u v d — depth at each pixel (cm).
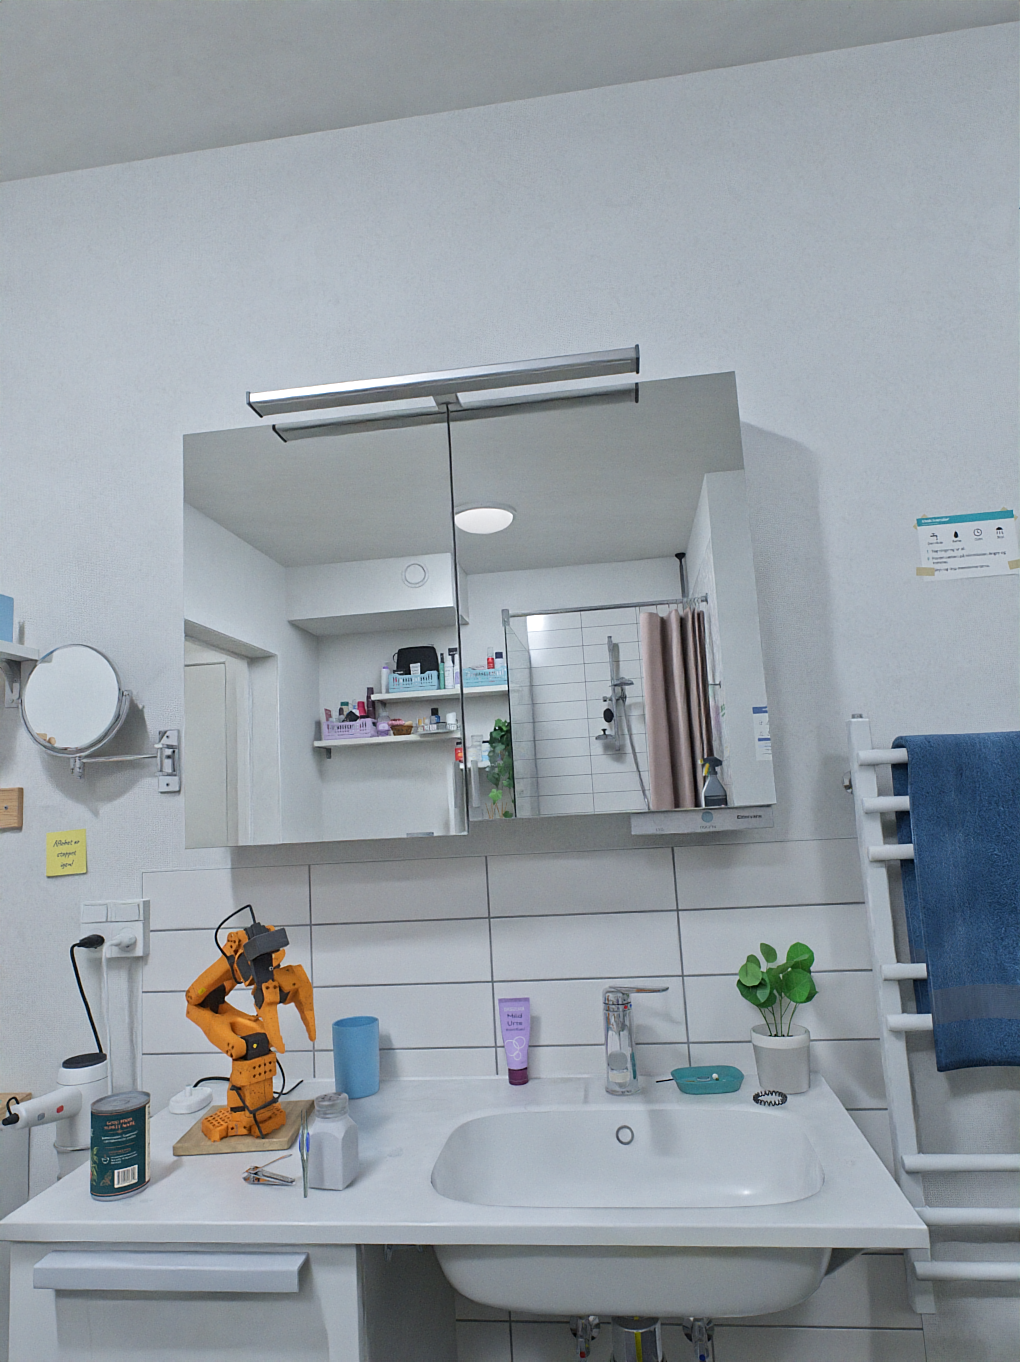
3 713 158.7
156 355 163.9
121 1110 102.9
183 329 163.9
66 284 168.6
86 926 148.8
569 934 140.0
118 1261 94.6
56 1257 96.3
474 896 142.8
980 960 122.4
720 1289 91.2
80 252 169.1
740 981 131.7
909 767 125.9
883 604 140.3
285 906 146.8
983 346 143.4
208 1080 143.6
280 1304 94.1
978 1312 125.7
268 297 162.3
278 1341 93.6
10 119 158.4
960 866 123.9
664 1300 92.0
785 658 141.2
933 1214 120.3
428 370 156.1
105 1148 102.0
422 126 162.6
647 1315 93.1
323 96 157.2
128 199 169.2
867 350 145.9
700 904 137.8
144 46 145.0
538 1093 130.2
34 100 154.6
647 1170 120.2
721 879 137.9
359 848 146.7
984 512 139.9
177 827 151.4
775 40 150.8
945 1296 126.6
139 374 163.9
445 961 142.0
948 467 141.6
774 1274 91.0
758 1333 128.9
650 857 139.8
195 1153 113.7
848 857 135.8
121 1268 93.5
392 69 152.3
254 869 148.3
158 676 155.5
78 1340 96.5
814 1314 128.3
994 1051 120.4
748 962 130.9
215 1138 114.2
